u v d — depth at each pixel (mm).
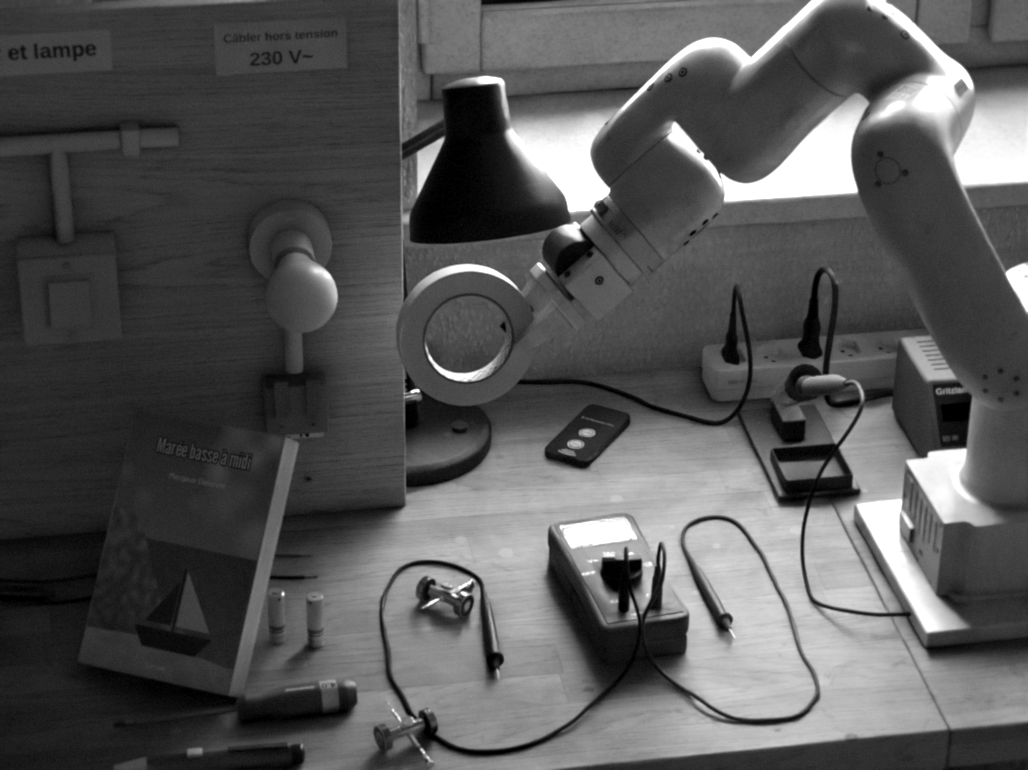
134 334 2190
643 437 2440
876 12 2029
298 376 2231
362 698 2072
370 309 2219
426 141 2220
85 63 2060
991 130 2616
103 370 2202
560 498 2342
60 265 2096
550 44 2631
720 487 2362
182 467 2082
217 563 2060
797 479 2335
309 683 2051
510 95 2677
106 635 2074
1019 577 2176
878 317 2591
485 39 2616
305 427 2238
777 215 2477
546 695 2079
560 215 2053
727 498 2346
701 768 2019
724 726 2045
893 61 2026
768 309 2563
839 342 2543
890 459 2410
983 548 2153
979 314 1984
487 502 2335
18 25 2035
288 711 2036
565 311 2164
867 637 2155
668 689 2088
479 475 2376
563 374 2559
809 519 2316
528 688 2087
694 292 2538
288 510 2306
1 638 2140
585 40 2636
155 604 2068
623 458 2406
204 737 2025
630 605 2121
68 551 2256
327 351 2232
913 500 2217
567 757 2008
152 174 2119
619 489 2357
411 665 2113
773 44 2072
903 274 1999
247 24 2068
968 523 2147
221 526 2065
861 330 2595
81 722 2040
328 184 2152
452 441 2392
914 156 1950
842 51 2027
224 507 2067
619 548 2197
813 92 2054
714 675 2106
